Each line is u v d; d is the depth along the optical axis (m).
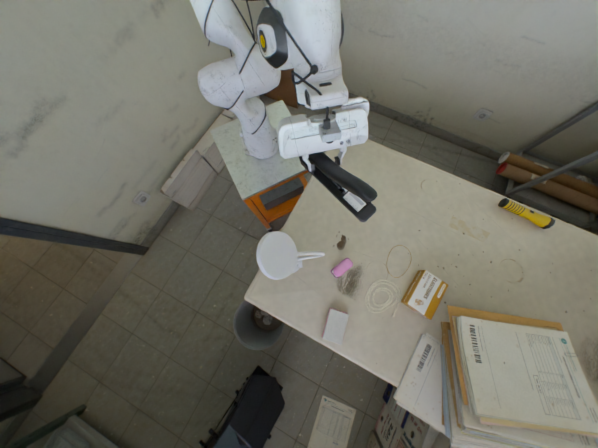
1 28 0.605
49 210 0.889
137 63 0.937
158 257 1.460
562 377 0.519
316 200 0.799
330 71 0.345
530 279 0.716
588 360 0.649
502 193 1.577
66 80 0.766
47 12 0.663
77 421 1.133
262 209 1.320
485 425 0.488
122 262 1.449
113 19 0.805
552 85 1.121
